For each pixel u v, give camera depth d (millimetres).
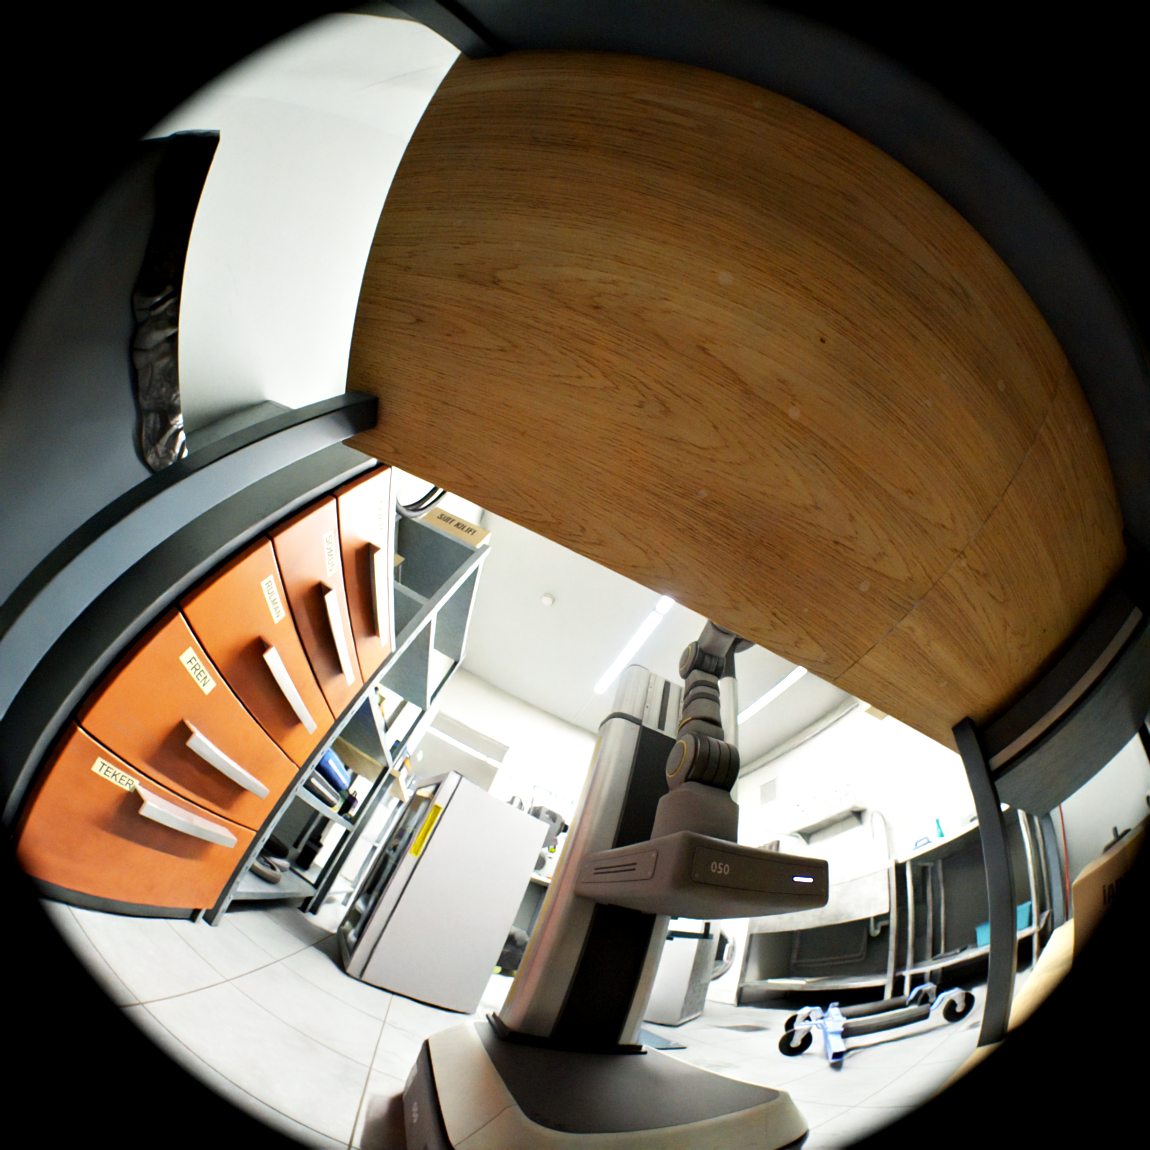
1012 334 105
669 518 370
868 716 2279
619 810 587
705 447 316
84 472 91
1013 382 135
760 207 163
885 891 897
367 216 447
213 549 285
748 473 317
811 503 311
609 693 3413
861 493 285
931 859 921
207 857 274
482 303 282
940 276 123
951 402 191
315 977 345
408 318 303
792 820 2295
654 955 385
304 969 350
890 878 934
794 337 229
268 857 697
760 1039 464
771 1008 890
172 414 176
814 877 306
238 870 379
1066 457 122
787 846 2287
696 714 592
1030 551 208
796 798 2574
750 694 2919
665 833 406
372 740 1193
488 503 421
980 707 356
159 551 239
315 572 483
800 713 2894
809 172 118
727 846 321
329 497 456
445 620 1782
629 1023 272
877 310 180
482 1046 177
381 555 615
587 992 312
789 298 209
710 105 96
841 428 259
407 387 355
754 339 243
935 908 730
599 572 2624
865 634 370
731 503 339
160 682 212
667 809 440
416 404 366
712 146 132
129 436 134
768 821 2723
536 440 359
